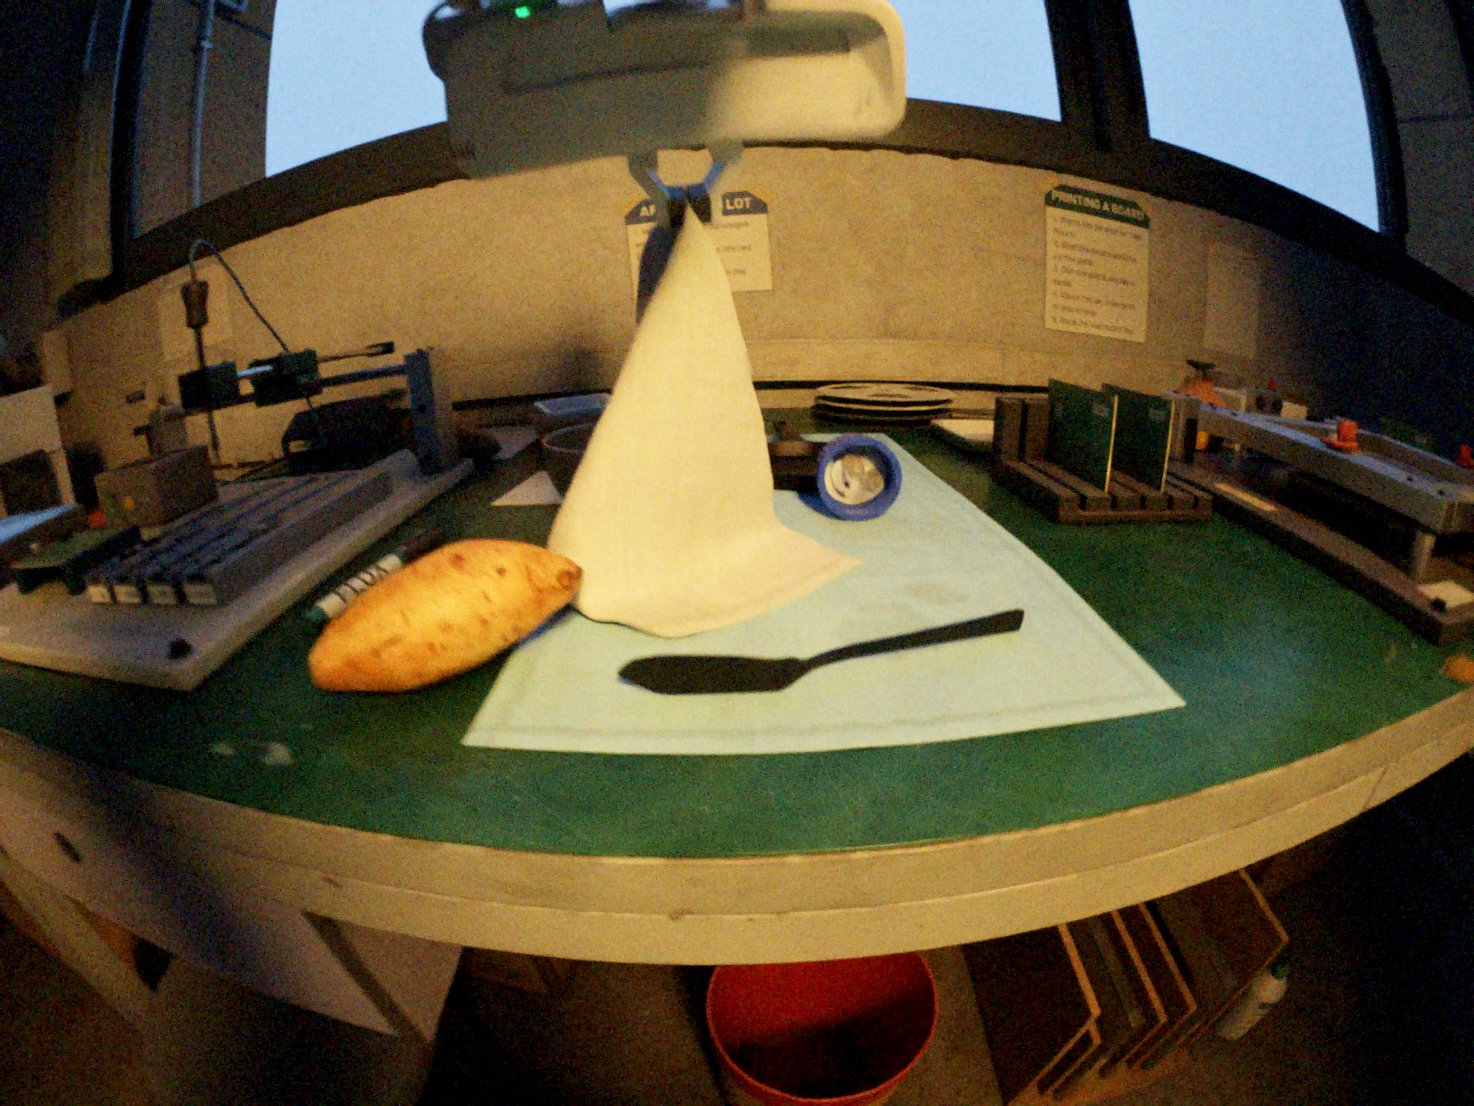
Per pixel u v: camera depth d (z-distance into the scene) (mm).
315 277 812
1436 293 648
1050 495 382
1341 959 493
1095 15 596
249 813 157
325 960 205
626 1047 680
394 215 779
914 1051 468
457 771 183
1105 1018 460
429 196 769
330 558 344
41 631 240
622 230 793
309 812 159
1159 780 152
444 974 267
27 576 301
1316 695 168
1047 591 281
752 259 803
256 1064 261
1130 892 161
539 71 191
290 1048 284
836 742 191
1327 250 683
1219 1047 478
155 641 234
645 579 294
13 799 206
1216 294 758
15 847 241
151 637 238
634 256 805
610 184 767
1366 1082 270
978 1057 606
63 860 222
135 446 921
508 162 221
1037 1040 497
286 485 460
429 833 157
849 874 151
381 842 155
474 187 766
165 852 179
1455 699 134
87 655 217
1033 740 181
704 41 190
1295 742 149
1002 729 188
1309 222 674
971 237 773
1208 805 145
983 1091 553
